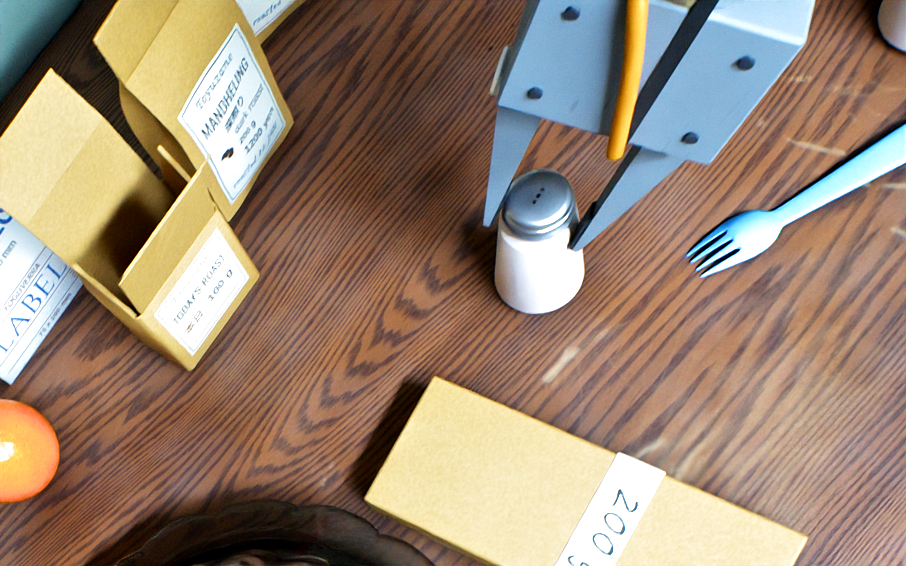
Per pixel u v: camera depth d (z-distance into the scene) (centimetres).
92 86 78.9
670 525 58.2
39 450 67.9
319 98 73.1
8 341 72.6
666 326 63.3
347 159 71.6
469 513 61.5
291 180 72.5
